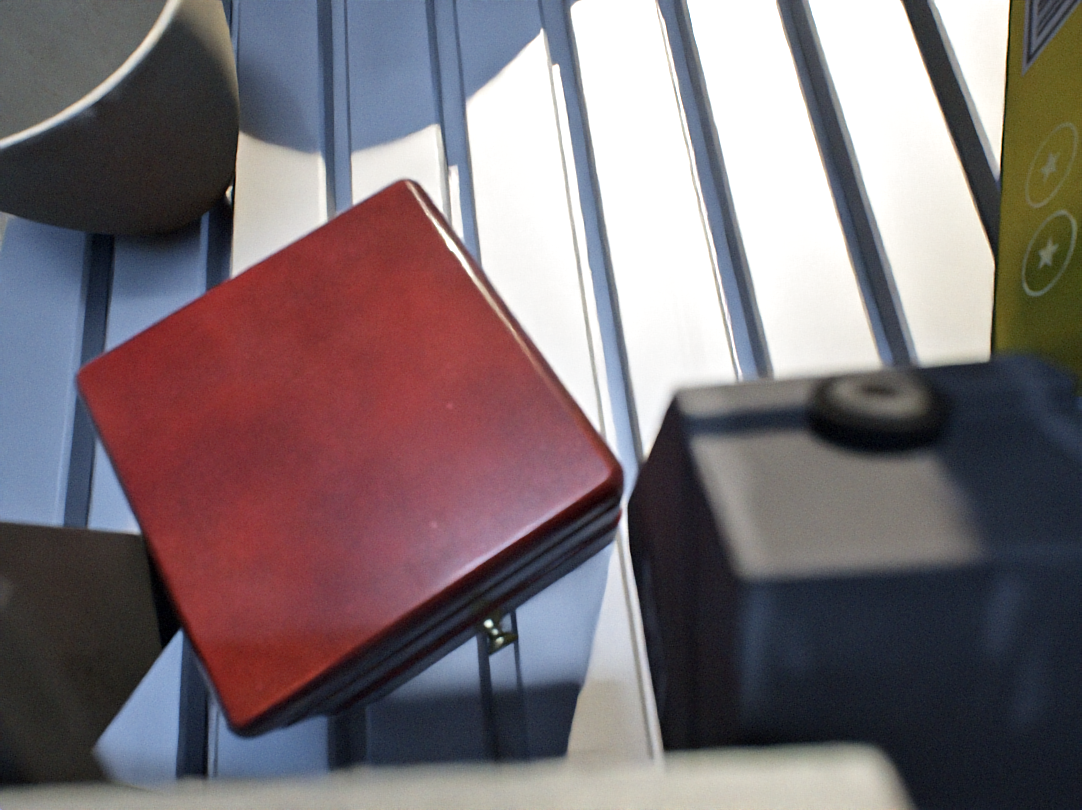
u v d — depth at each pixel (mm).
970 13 222
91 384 134
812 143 212
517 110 225
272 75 239
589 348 198
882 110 214
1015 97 203
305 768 170
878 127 212
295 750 172
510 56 232
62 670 103
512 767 177
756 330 198
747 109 218
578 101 237
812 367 191
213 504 124
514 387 126
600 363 209
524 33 235
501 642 155
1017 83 204
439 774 167
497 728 180
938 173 206
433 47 238
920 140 210
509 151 221
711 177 226
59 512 197
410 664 148
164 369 133
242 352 133
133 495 126
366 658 116
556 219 212
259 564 120
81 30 215
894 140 210
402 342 131
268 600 118
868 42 222
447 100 244
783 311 196
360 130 228
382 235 139
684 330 197
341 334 133
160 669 180
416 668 157
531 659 174
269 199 223
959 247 198
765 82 221
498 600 148
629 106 222
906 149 209
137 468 128
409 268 136
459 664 175
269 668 115
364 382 129
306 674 114
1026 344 170
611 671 171
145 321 213
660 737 95
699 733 55
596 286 217
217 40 176
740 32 228
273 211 221
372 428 126
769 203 207
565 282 205
